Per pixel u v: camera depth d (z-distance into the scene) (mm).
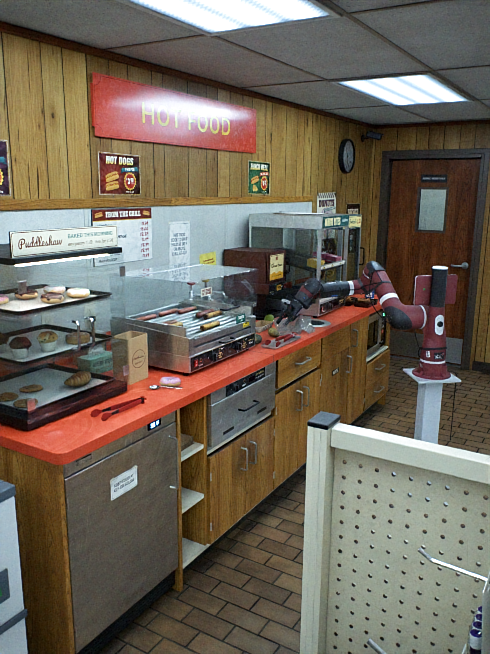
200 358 2704
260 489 3122
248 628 2406
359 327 4111
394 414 4718
